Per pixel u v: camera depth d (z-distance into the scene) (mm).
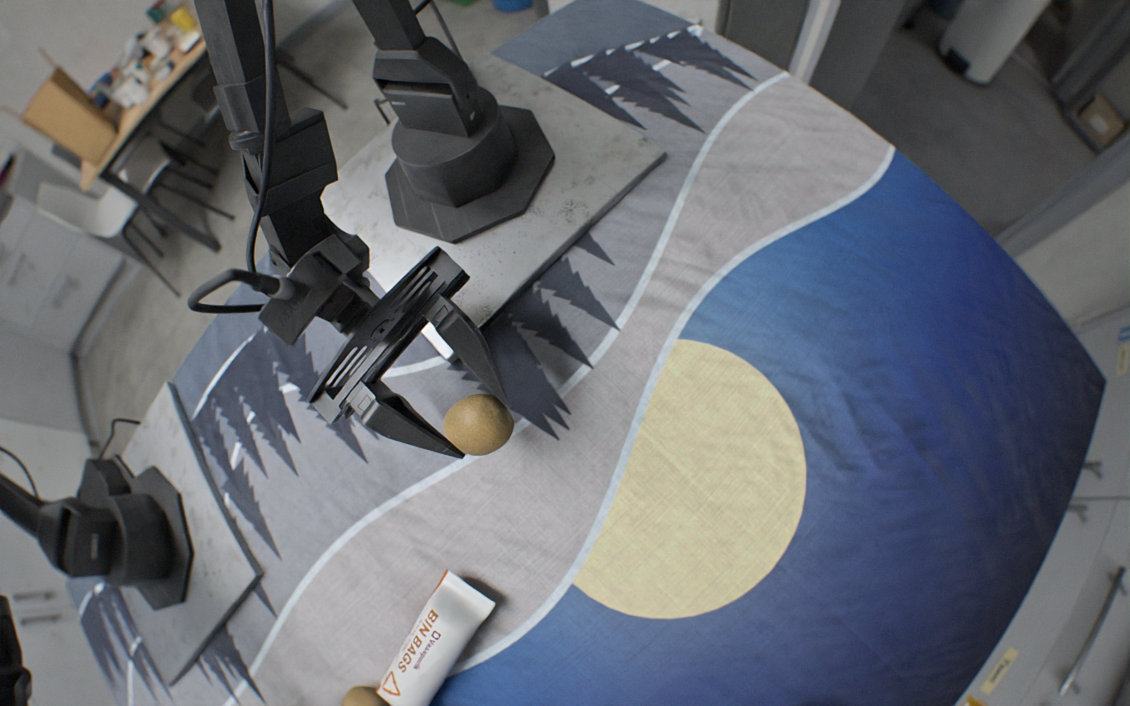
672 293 432
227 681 367
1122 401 391
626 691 335
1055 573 370
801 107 479
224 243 1571
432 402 432
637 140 467
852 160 450
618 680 340
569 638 357
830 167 450
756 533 362
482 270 445
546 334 436
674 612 352
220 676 369
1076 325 878
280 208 248
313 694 358
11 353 1026
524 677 350
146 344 1510
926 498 341
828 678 309
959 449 347
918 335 385
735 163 464
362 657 368
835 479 363
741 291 423
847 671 307
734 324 416
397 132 413
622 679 339
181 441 445
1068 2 1399
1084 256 755
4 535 634
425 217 463
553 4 1060
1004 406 347
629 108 503
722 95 495
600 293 441
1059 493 303
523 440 412
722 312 420
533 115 485
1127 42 657
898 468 355
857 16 527
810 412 384
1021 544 301
